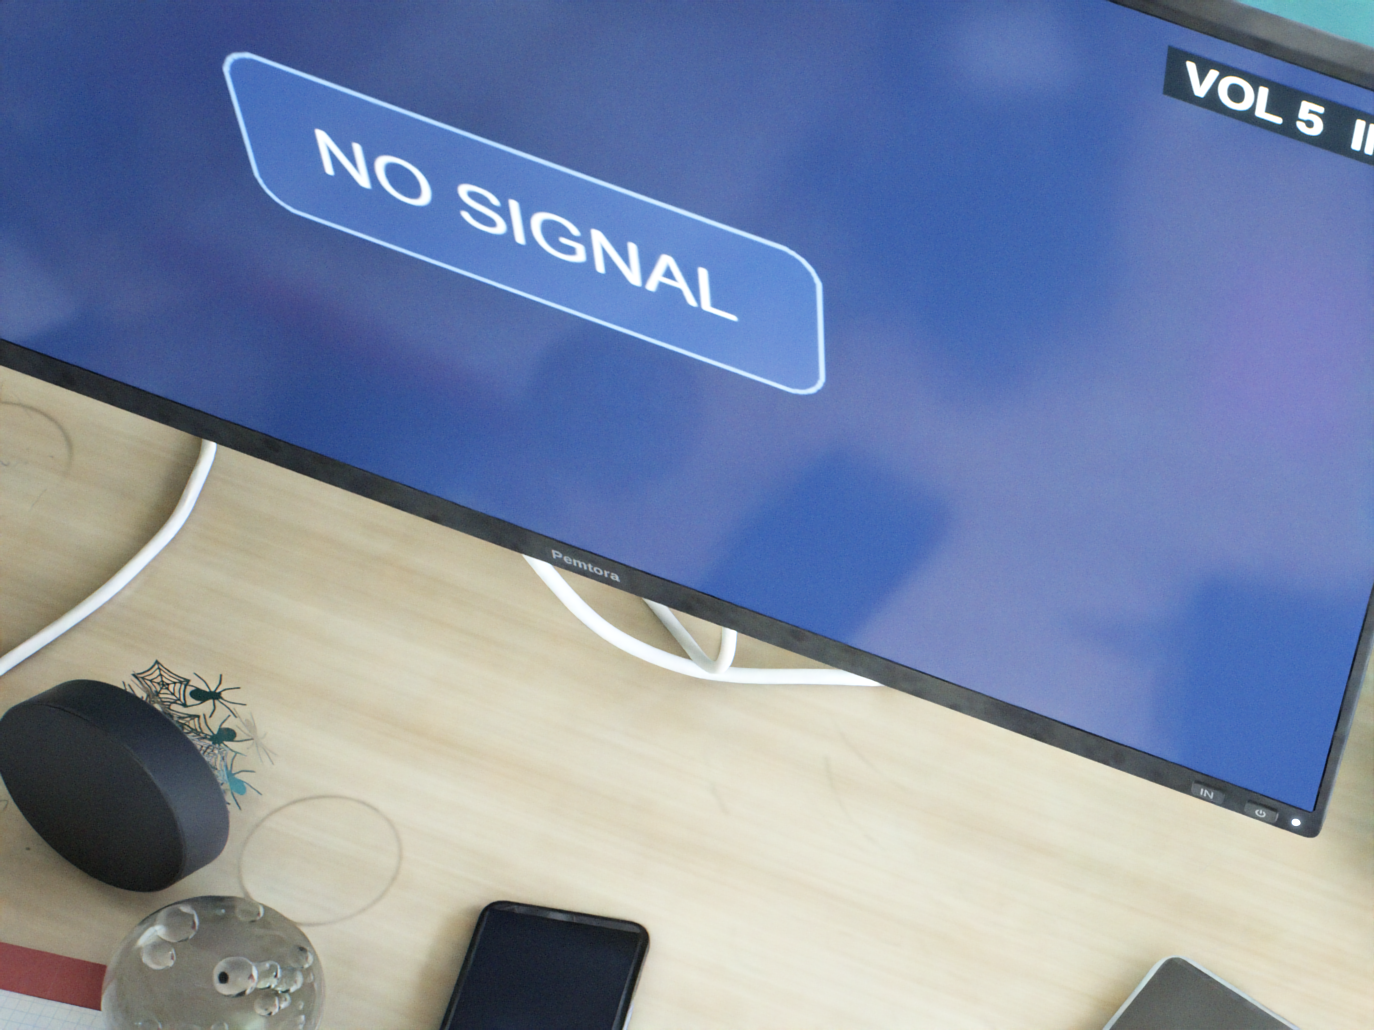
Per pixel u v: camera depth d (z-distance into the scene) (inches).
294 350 37.53
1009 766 46.08
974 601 36.72
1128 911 44.73
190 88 33.66
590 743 45.30
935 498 35.12
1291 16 41.70
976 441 33.84
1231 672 35.98
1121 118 28.52
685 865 44.19
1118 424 32.60
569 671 46.07
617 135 31.55
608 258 33.46
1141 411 32.25
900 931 43.98
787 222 31.73
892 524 35.93
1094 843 45.41
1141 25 27.40
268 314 37.04
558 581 43.30
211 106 33.80
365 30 31.64
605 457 37.00
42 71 34.44
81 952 42.05
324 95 32.86
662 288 33.56
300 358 37.64
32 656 44.94
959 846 45.05
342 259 35.42
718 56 29.91
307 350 37.42
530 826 44.26
